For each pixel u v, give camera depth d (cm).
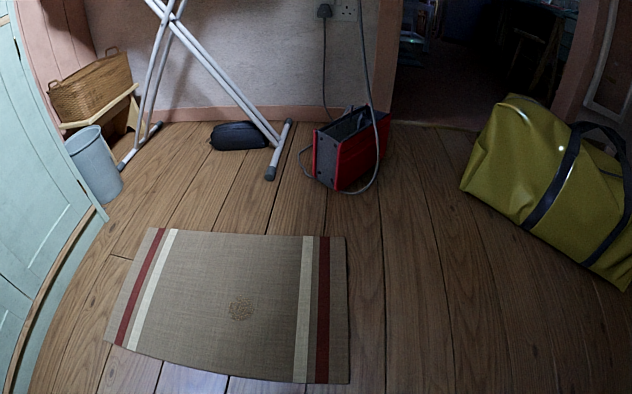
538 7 116.6
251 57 91.5
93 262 59.0
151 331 46.7
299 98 102.3
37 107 38.9
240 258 61.3
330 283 56.4
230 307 52.3
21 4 37.2
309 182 81.2
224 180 82.8
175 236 65.9
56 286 48.0
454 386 37.8
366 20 76.9
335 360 44.1
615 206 35.4
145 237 65.5
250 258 61.3
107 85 77.0
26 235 39.2
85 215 60.3
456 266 58.0
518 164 59.7
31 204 41.0
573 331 38.5
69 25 66.7
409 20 372.7
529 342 40.5
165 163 91.0
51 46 61.7
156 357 42.7
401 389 39.2
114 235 66.4
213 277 57.5
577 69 66.1
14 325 30.1
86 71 82.4
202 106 108.6
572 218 46.6
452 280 55.4
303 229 68.3
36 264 41.2
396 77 151.8
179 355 43.7
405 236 65.6
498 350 41.2
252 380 41.7
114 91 81.7
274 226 69.2
